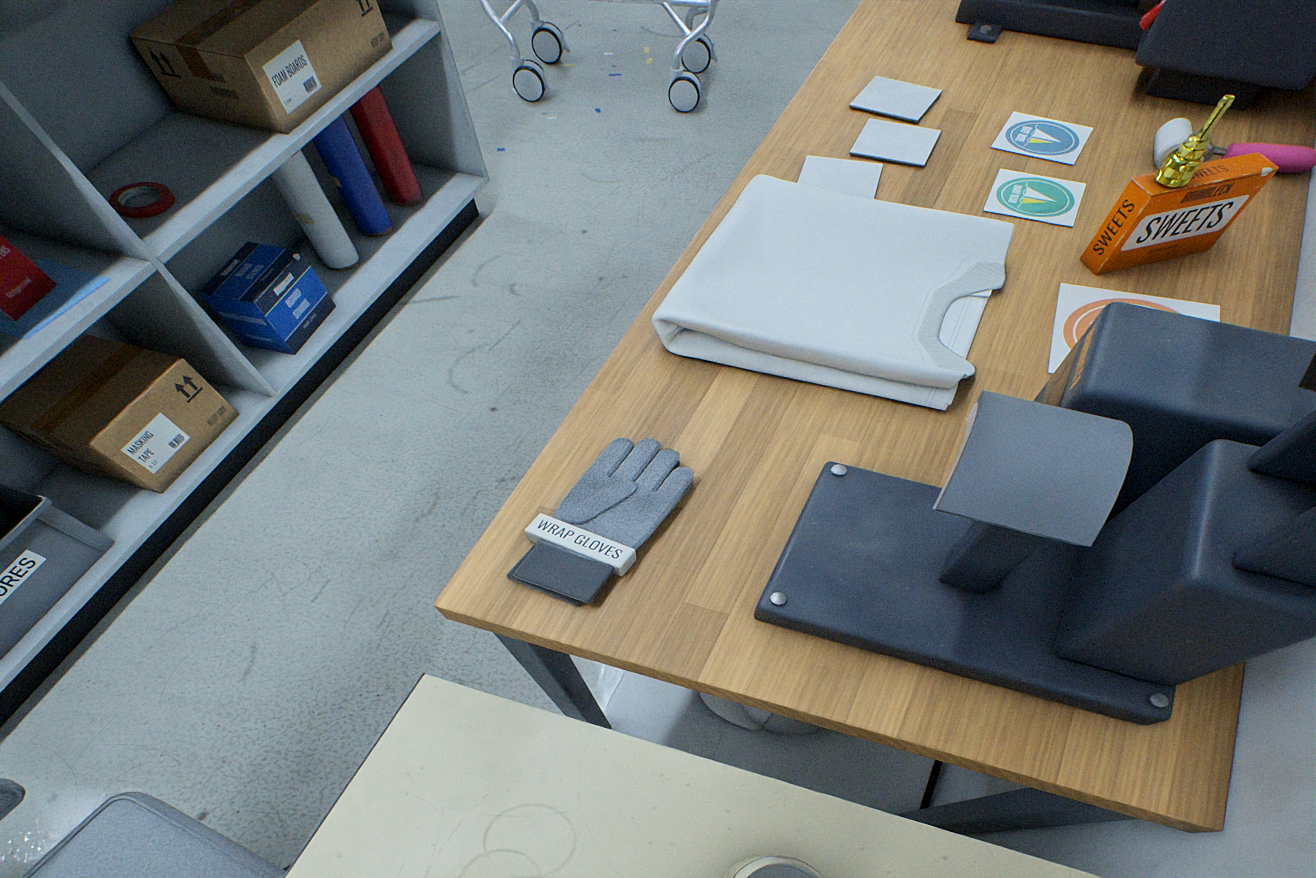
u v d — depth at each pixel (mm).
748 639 542
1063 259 735
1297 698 473
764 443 626
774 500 599
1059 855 686
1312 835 414
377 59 1444
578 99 2228
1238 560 360
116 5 1221
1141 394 438
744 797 548
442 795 547
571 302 1828
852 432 632
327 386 1697
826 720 520
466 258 1899
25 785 1275
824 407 644
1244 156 659
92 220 1118
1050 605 523
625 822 539
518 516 590
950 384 615
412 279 1837
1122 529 475
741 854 529
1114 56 905
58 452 1356
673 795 548
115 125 1293
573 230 1952
